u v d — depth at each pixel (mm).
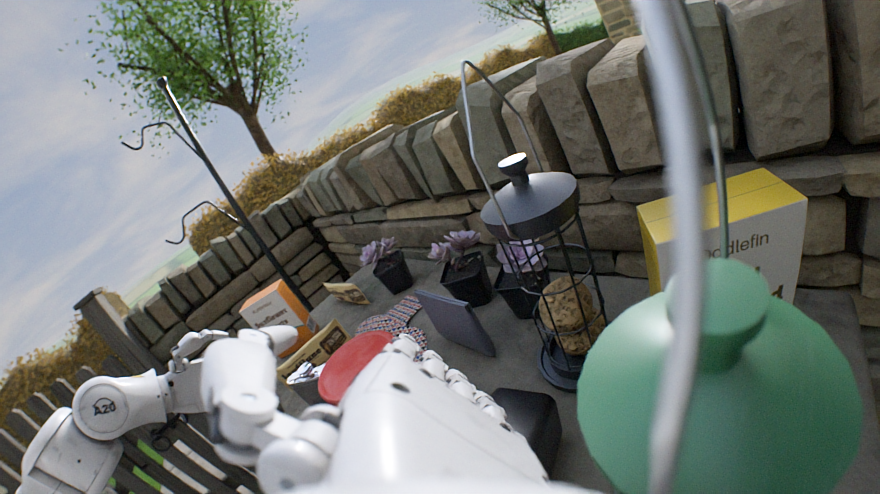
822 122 158
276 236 1374
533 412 235
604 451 65
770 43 157
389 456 54
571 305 271
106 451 235
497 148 474
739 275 51
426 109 6190
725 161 265
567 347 298
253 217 1242
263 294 641
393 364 103
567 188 225
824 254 209
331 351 574
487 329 456
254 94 6926
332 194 1026
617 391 74
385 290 732
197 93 6477
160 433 886
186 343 368
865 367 124
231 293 1175
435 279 662
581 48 429
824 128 160
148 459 848
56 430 201
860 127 134
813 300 192
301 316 669
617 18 2775
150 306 969
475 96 460
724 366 53
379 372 94
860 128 135
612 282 398
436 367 161
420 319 564
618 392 73
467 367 410
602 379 81
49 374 2515
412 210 741
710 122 65
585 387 85
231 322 1169
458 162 546
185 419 928
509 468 73
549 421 230
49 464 181
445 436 71
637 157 317
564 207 218
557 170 427
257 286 1261
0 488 568
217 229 4041
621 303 360
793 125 178
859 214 169
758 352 51
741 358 52
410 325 563
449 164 580
